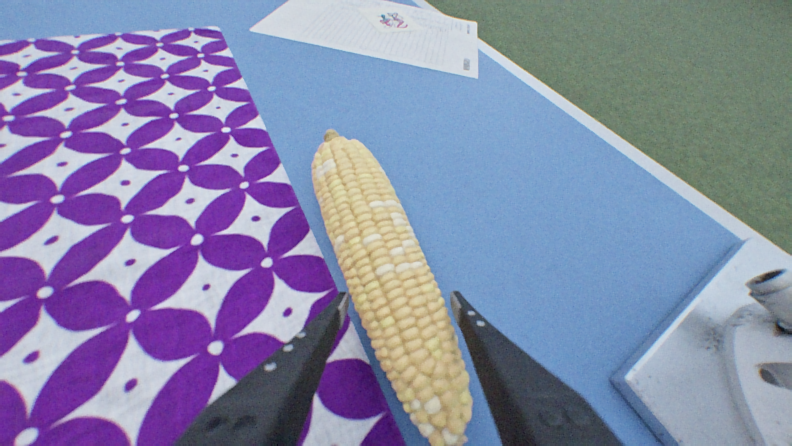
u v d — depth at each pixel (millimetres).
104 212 161
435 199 202
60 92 216
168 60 261
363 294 120
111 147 190
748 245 199
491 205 206
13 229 148
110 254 147
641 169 259
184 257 151
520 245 187
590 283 177
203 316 135
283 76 273
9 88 211
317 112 245
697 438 122
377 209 133
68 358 118
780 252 221
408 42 358
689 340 149
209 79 252
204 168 190
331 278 155
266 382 66
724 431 125
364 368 131
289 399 63
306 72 283
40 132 189
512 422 61
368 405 122
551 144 264
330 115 245
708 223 226
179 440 51
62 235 149
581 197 224
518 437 58
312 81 274
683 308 164
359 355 134
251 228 167
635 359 144
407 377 102
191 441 51
